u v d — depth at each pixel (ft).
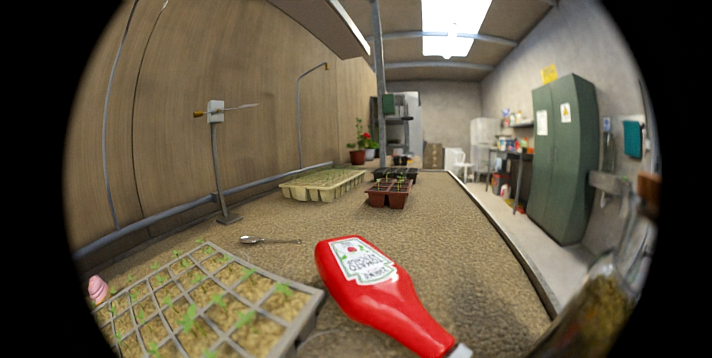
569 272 1.970
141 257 0.458
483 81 12.503
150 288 0.219
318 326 0.456
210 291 0.356
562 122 3.009
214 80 1.260
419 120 8.956
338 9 0.941
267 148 2.244
